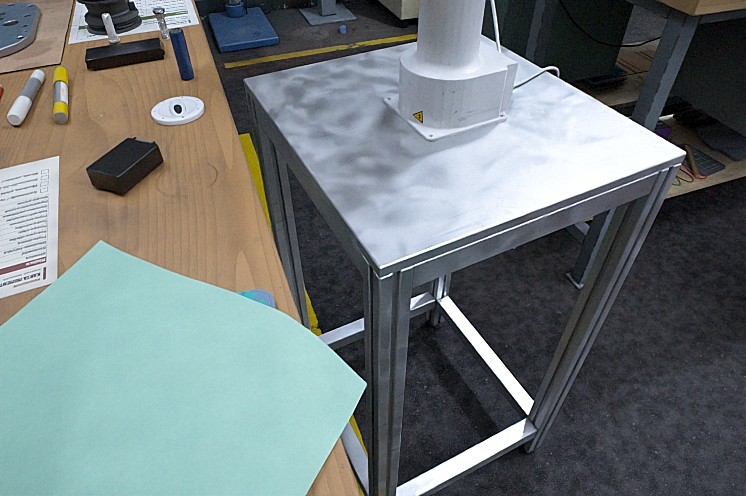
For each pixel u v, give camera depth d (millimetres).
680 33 1051
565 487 1151
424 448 1225
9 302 401
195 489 288
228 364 350
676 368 1377
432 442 1236
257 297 395
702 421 1262
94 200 497
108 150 563
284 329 373
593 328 875
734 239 1755
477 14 592
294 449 306
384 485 875
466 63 628
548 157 623
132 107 636
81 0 790
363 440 1242
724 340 1443
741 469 1170
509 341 1452
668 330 1472
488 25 1800
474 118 663
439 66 627
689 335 1458
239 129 2329
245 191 505
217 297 394
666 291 1583
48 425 320
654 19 3343
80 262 430
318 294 1591
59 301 400
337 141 654
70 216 479
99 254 437
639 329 1477
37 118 620
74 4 941
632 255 748
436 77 620
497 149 637
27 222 473
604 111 707
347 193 573
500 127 676
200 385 338
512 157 624
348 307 1551
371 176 597
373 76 792
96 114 625
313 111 712
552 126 677
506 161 617
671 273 1639
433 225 532
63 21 864
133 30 831
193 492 287
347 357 1419
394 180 591
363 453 1078
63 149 567
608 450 1213
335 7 3360
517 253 1715
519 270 1657
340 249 1739
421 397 1326
